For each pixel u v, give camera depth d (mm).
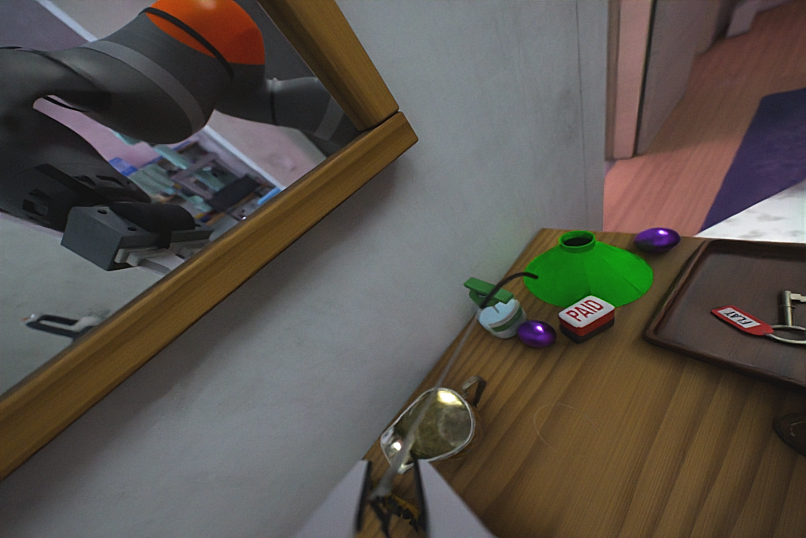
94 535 162
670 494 196
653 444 218
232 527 230
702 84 1765
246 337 185
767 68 1577
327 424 268
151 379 156
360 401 291
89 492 153
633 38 1104
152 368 154
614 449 226
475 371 332
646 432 224
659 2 1005
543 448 248
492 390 306
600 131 517
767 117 1309
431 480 85
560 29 319
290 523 278
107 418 148
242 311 178
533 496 228
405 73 202
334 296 224
